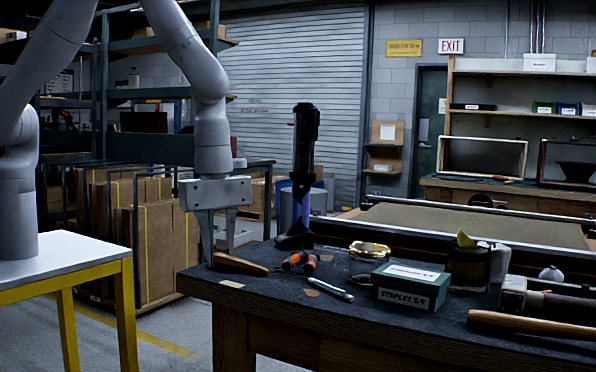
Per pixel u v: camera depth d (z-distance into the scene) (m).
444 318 0.694
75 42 0.801
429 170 6.059
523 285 0.722
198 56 0.817
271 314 0.769
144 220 2.599
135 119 3.855
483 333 0.637
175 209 2.825
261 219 5.491
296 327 0.812
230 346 0.889
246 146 7.184
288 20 6.572
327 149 6.506
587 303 0.661
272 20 6.700
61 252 0.948
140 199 2.873
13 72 0.793
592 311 0.652
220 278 0.848
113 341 2.275
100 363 2.039
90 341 2.248
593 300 0.664
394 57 5.956
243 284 0.822
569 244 1.005
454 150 3.123
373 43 6.071
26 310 2.541
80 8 0.765
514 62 2.858
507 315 0.631
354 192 6.378
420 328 0.656
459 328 0.656
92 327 2.414
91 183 2.669
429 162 6.047
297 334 0.813
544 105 2.792
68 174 8.799
